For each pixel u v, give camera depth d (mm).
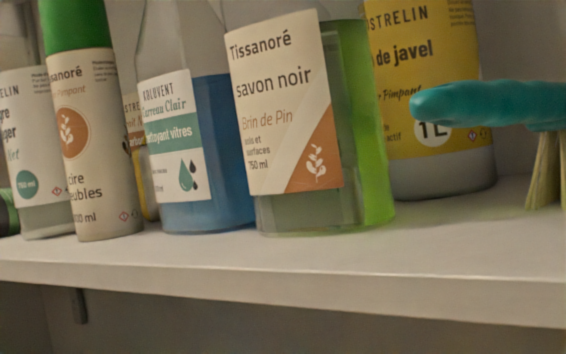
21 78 676
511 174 618
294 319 864
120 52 1033
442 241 361
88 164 606
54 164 684
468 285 281
